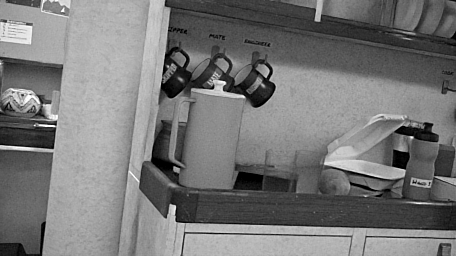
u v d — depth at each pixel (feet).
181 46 5.037
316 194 4.191
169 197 3.826
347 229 4.317
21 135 8.183
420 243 4.589
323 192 4.618
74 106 4.084
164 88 5.068
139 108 4.805
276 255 4.132
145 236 4.281
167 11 4.416
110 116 4.107
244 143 5.659
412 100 6.298
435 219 4.584
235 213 3.946
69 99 4.105
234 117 4.266
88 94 4.051
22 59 9.546
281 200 4.058
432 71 6.334
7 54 9.474
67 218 4.156
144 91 4.703
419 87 6.305
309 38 5.737
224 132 4.235
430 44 5.287
